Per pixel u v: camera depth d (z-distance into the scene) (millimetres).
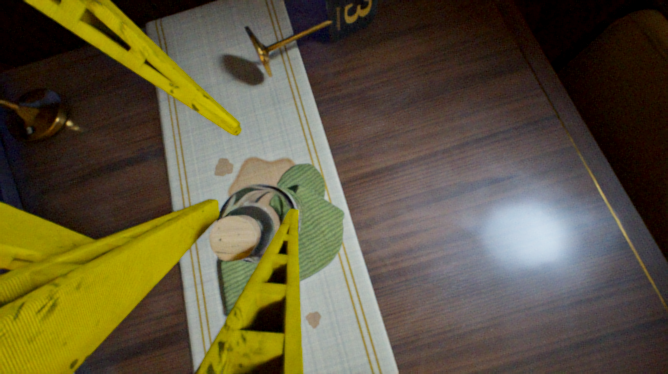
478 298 268
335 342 270
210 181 325
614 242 269
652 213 335
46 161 354
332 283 283
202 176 327
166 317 292
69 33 779
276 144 328
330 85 342
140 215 323
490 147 304
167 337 287
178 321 290
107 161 345
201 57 370
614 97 333
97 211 330
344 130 325
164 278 302
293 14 375
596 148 293
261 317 50
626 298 257
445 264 279
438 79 330
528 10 829
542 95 313
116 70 380
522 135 304
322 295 282
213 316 286
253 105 345
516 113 311
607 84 336
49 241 70
